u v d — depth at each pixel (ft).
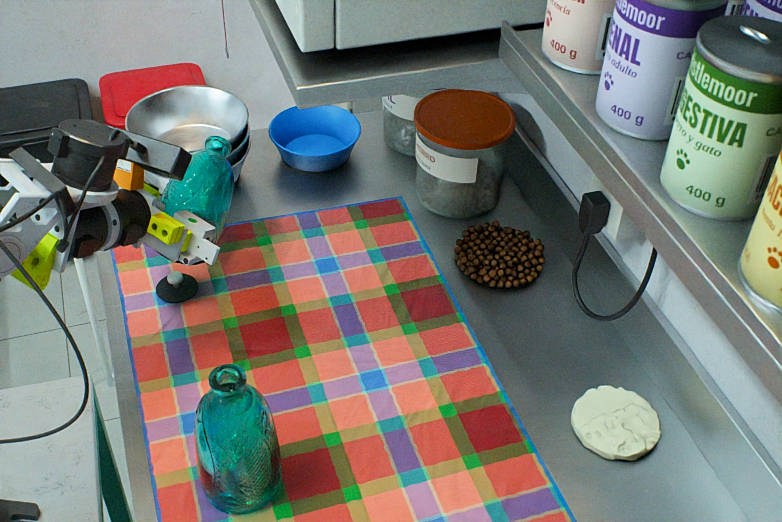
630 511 3.054
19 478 3.446
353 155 4.508
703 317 3.154
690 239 1.853
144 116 4.228
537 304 3.775
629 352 3.592
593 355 3.574
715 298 1.808
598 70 2.381
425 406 3.353
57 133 2.742
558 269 3.939
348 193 4.282
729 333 1.785
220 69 8.555
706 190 1.919
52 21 7.745
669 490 3.121
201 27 8.221
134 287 3.766
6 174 2.749
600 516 3.037
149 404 3.319
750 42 1.811
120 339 3.553
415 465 3.160
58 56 7.964
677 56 2.021
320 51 2.733
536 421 3.325
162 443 3.193
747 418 3.016
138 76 8.000
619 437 3.221
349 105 8.958
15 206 2.617
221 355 3.506
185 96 4.328
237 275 3.838
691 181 1.932
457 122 3.993
